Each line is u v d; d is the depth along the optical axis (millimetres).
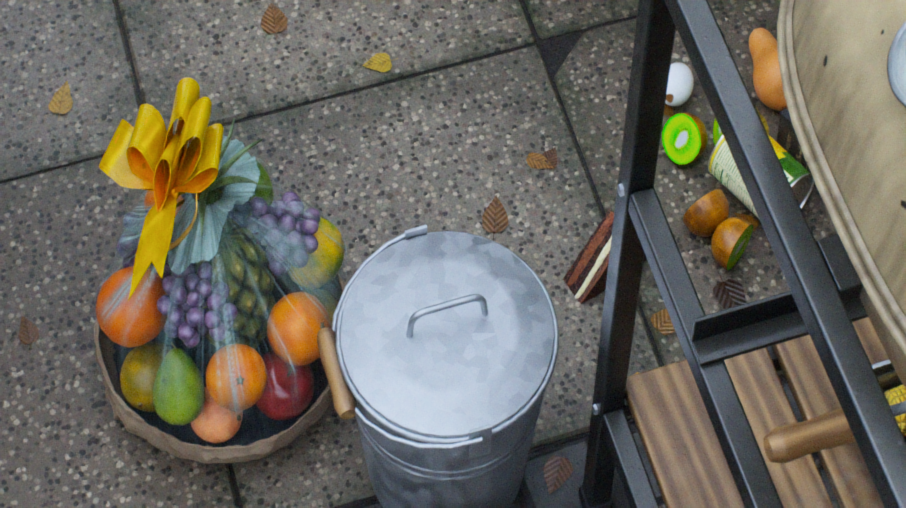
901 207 1206
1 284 2258
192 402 2007
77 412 2171
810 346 1969
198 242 1946
